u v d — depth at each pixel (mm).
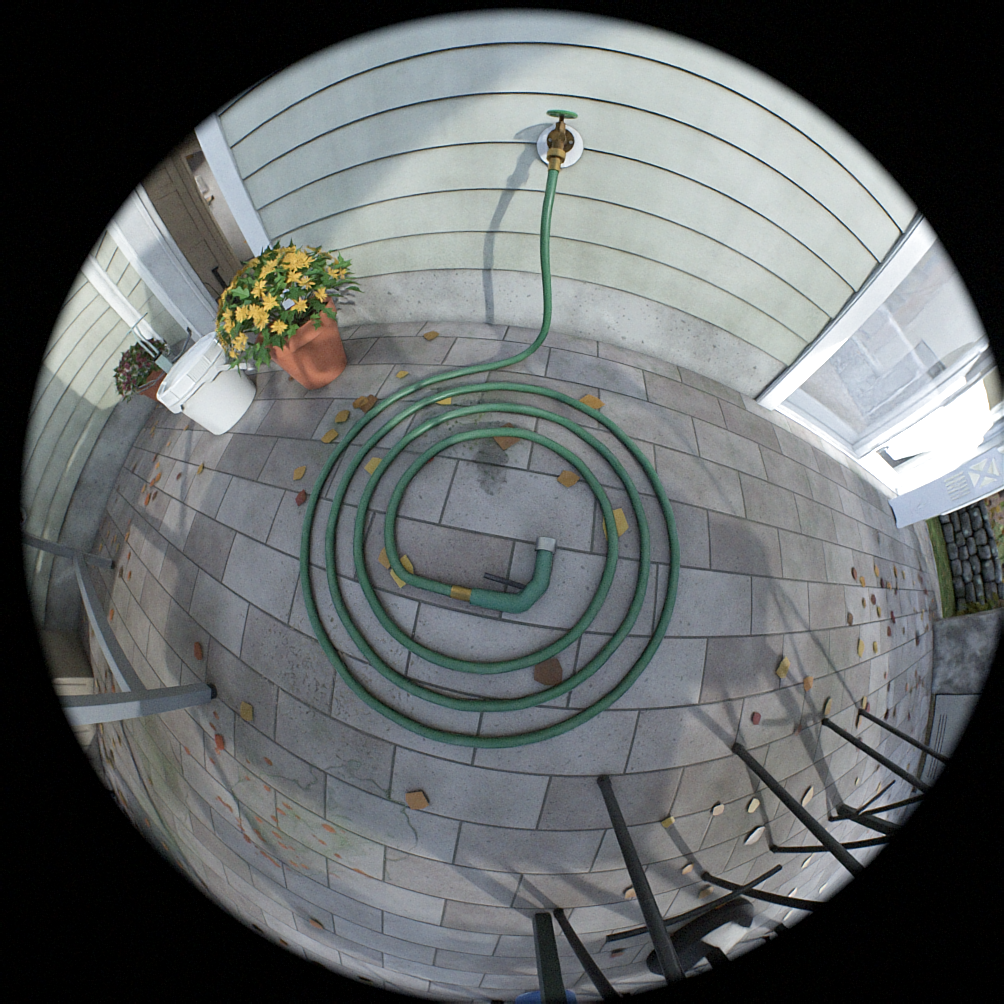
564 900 176
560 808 293
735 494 547
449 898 171
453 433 561
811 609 435
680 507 524
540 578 428
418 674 385
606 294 565
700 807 267
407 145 211
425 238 456
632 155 209
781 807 216
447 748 336
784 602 445
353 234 411
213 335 402
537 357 670
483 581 453
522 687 388
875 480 675
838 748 249
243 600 389
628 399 630
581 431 555
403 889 169
